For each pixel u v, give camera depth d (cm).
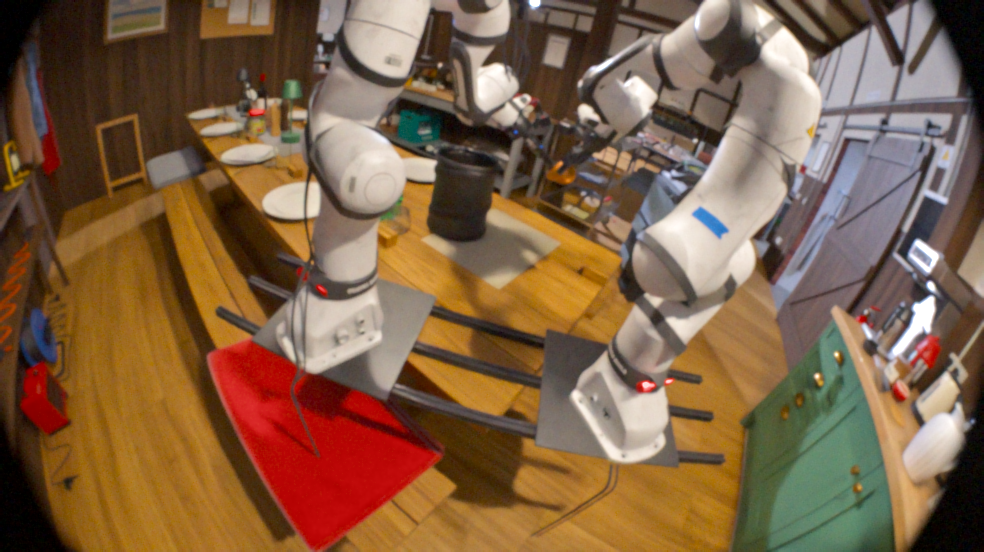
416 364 62.2
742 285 301.0
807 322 194.9
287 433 65.4
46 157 102.8
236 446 93.1
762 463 102.9
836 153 231.3
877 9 90.2
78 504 36.9
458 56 59.9
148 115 197.2
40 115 75.9
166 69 191.0
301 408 72.2
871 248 134.0
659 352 47.0
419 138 367.1
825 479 59.9
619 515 103.5
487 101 74.8
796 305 227.0
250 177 110.3
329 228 45.8
